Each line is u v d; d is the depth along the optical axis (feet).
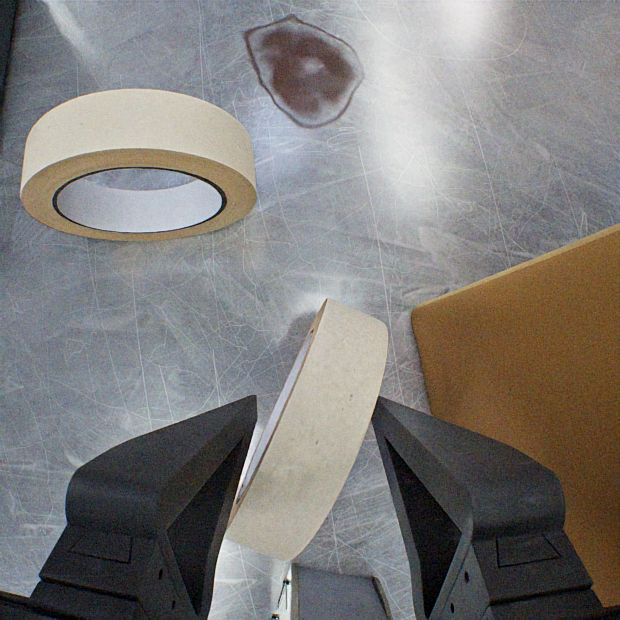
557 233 0.807
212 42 0.829
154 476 0.234
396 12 0.865
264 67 0.824
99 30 0.825
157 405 0.725
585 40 0.895
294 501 0.380
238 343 0.746
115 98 0.421
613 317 0.267
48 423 0.708
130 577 0.185
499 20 0.882
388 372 0.752
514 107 0.844
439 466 0.259
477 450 0.271
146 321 0.743
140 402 0.724
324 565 0.699
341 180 0.796
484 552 0.197
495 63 0.859
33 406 0.710
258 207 0.781
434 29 0.863
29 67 0.806
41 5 0.832
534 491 0.210
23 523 0.676
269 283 0.763
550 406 0.368
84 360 0.728
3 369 0.716
